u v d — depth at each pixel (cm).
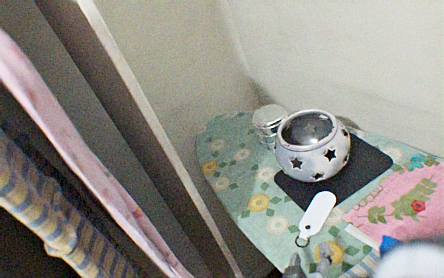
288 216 70.3
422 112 73.2
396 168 70.1
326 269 49.6
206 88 108.1
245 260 151.0
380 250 48.4
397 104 77.0
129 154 100.6
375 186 68.7
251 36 103.0
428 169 67.2
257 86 117.6
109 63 55.3
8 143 42.9
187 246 127.4
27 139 59.7
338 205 68.4
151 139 66.7
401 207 63.2
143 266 118.5
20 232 65.5
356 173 72.1
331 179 73.1
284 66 99.6
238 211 75.3
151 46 93.1
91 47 58.2
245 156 86.8
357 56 77.3
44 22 77.0
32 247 66.6
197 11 97.3
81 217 52.5
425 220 60.1
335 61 83.3
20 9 73.7
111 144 96.3
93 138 92.7
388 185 67.7
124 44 88.8
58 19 65.0
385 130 84.6
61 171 90.8
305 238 64.9
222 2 100.9
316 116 75.5
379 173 70.3
